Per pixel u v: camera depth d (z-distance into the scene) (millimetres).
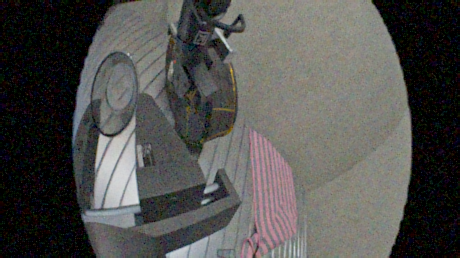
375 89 490
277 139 926
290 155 995
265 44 578
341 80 571
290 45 553
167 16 511
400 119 431
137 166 52
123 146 264
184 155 74
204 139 335
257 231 507
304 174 1103
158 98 395
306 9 422
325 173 1051
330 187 1076
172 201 53
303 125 814
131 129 295
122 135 268
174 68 228
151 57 410
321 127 790
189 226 51
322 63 557
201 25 121
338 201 942
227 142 565
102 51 207
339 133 779
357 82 534
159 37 467
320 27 452
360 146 787
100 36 166
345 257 638
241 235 449
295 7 433
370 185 702
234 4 478
